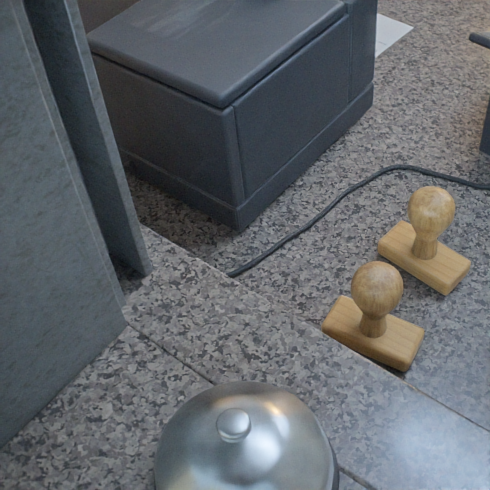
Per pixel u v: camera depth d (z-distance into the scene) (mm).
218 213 519
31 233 285
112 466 324
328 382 348
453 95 623
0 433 325
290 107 497
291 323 373
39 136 266
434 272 469
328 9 489
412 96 625
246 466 271
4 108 246
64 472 322
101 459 326
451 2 732
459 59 660
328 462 290
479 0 733
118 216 368
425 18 712
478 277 485
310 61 490
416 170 558
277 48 459
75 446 331
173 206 548
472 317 463
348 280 490
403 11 723
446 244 507
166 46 469
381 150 578
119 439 333
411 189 546
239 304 383
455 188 544
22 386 324
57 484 318
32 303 305
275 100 476
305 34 472
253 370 355
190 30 481
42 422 341
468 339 452
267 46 461
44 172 276
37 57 262
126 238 380
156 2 511
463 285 481
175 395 348
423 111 609
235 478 269
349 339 440
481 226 516
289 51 464
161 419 339
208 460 273
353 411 336
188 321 377
